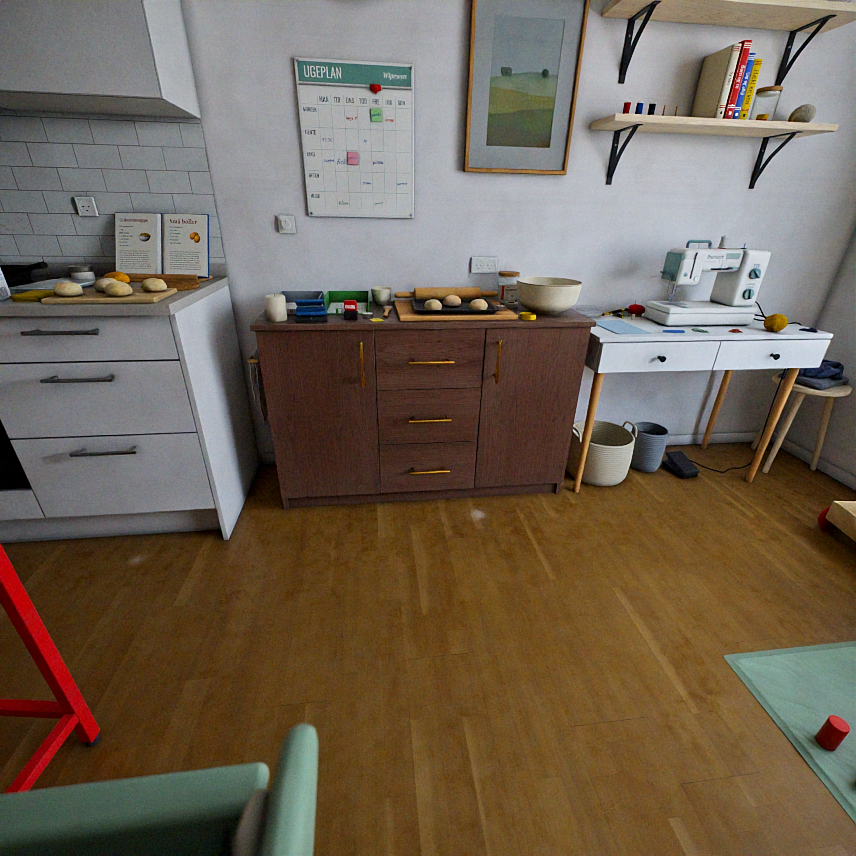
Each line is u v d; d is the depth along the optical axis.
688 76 1.702
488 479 1.913
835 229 2.044
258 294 1.861
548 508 1.919
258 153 1.643
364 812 0.939
